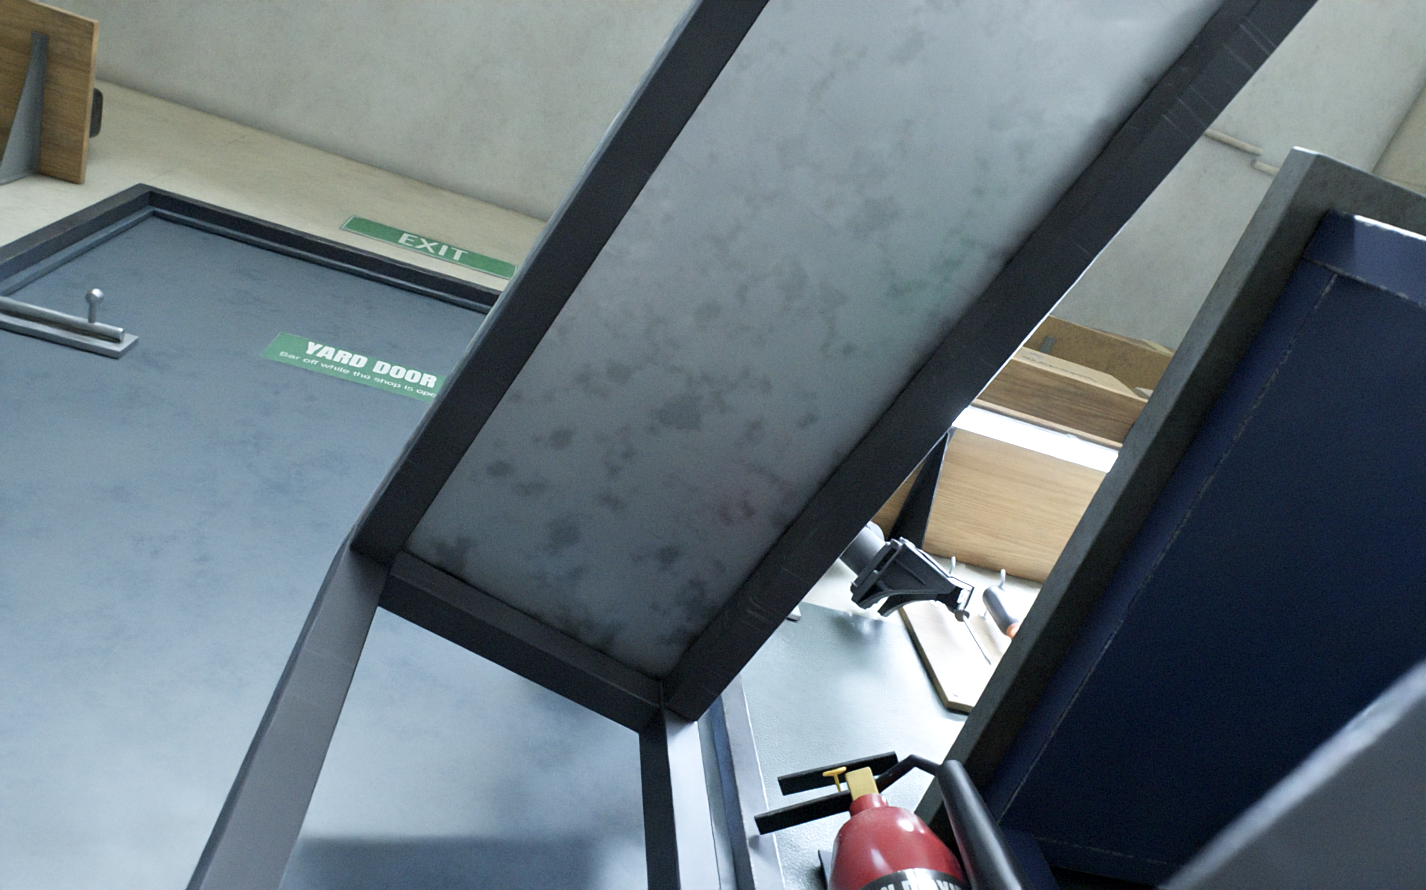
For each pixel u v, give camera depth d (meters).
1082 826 0.889
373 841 0.772
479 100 2.479
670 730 0.803
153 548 0.990
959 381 0.719
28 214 1.527
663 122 0.623
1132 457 0.784
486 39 2.420
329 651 0.636
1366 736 0.060
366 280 1.869
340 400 1.405
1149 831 0.899
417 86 2.452
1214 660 0.818
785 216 0.692
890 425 0.745
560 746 0.935
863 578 1.241
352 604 0.686
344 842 0.762
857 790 0.847
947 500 1.494
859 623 1.267
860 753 1.025
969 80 0.664
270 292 1.664
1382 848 0.056
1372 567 0.790
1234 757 0.868
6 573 0.893
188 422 1.219
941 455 1.435
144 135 2.093
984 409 1.433
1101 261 2.812
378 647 0.972
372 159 2.517
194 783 0.764
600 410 0.743
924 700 1.157
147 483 1.081
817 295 0.719
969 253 0.716
